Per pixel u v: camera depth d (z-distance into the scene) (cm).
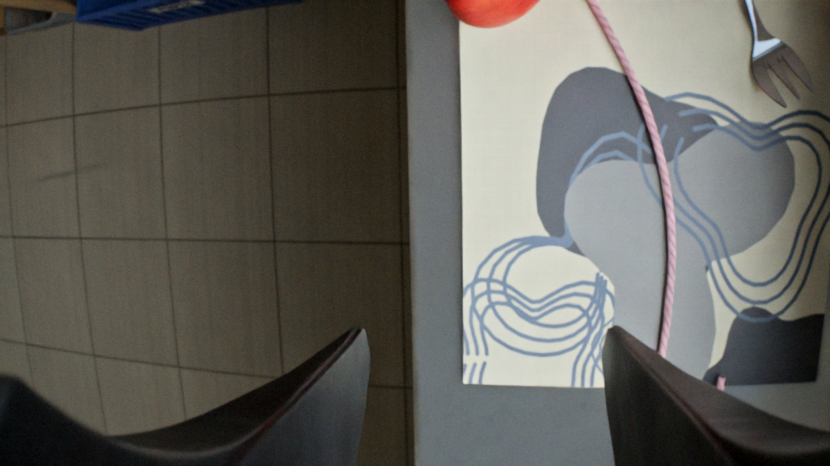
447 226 33.2
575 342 32.5
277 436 8.9
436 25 31.8
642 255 31.1
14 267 163.2
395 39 131.5
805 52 27.7
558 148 31.2
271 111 139.3
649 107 30.0
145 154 147.6
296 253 143.1
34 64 151.6
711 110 29.3
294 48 136.1
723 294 30.5
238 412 9.1
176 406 156.9
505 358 33.4
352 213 139.1
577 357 32.6
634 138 30.4
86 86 148.7
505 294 32.9
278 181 141.4
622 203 31.0
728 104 29.1
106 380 160.9
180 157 145.7
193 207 146.9
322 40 134.6
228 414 9.0
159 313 153.5
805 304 29.6
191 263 149.3
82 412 165.1
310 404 10.5
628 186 30.8
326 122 137.2
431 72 32.2
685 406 8.8
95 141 150.3
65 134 152.2
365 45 132.9
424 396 34.9
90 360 161.2
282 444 9.1
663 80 29.6
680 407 8.8
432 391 34.8
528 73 31.0
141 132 147.0
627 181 30.8
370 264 140.0
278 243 143.7
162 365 155.9
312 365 11.6
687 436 8.5
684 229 30.5
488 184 32.2
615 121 30.4
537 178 31.7
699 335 31.1
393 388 143.4
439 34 31.8
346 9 132.5
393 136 134.8
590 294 32.0
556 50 30.5
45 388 167.4
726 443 7.2
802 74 27.0
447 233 33.3
